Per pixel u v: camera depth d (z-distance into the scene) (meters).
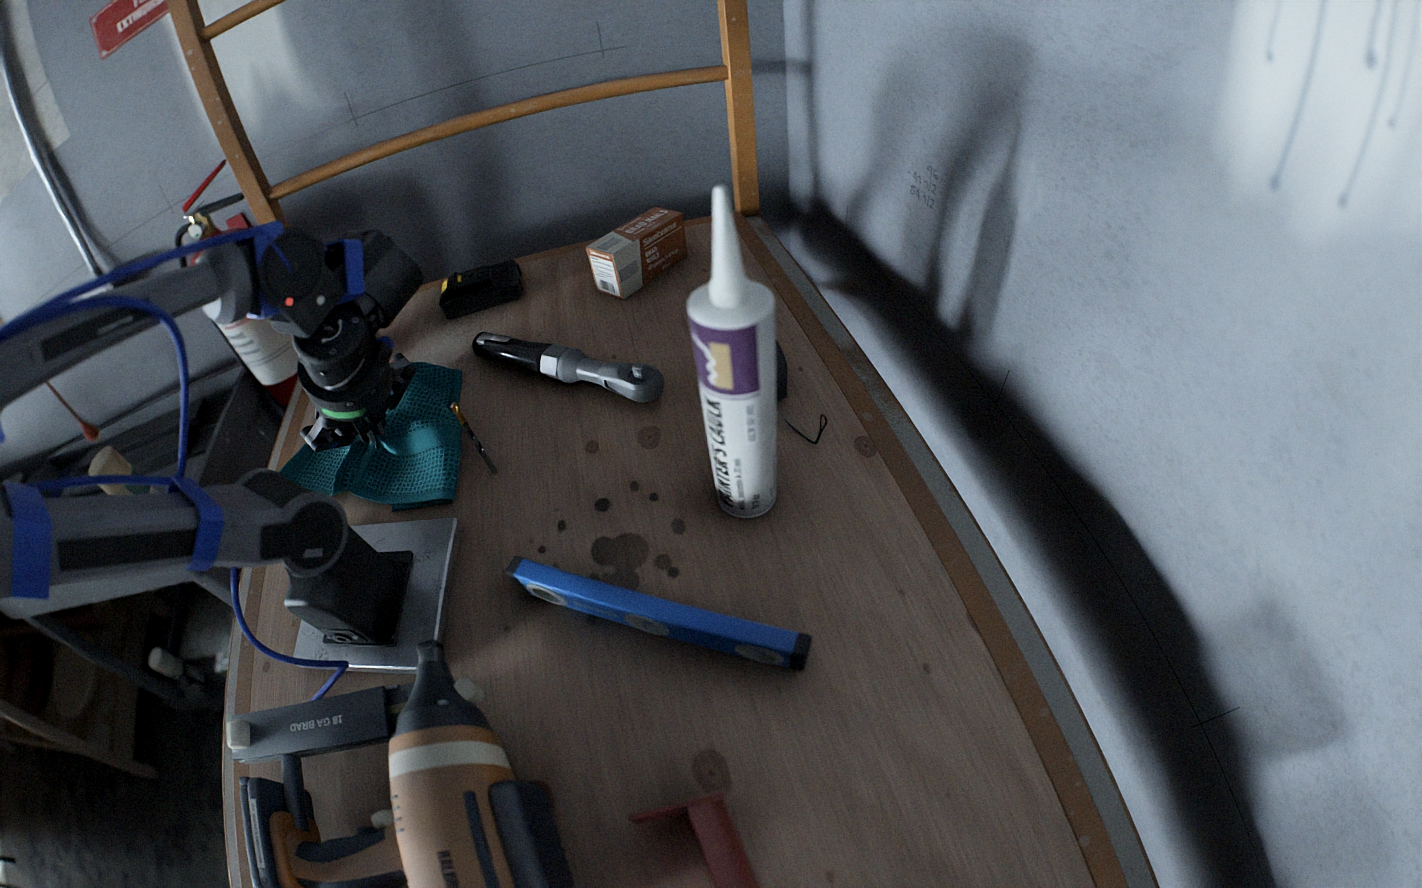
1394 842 0.105
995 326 0.549
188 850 0.854
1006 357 0.546
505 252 0.972
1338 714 0.195
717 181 0.974
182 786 0.996
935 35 0.446
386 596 0.417
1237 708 0.294
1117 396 0.402
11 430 0.726
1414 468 0.150
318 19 0.535
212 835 0.912
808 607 0.424
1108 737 0.468
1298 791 0.214
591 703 0.383
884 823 0.311
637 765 0.351
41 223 0.494
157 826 0.877
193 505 0.254
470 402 0.605
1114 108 0.296
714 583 0.444
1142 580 0.408
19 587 0.128
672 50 0.759
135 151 0.532
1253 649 0.283
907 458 0.512
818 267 1.007
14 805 0.651
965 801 0.313
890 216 0.690
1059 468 0.504
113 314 0.177
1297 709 0.233
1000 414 0.586
